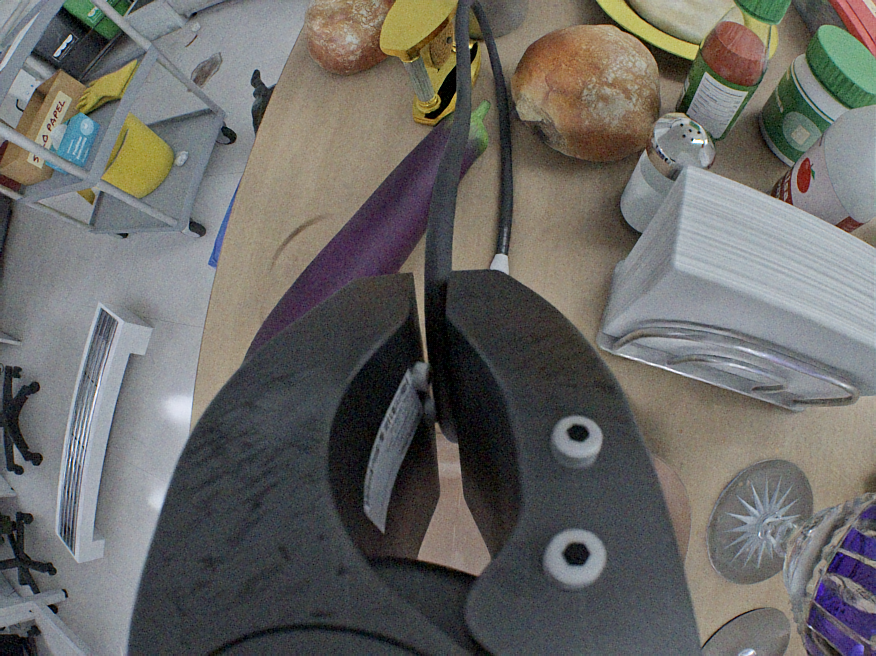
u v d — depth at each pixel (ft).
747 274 0.339
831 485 0.602
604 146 0.728
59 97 2.434
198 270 3.938
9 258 5.334
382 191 0.754
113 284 4.249
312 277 0.742
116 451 3.851
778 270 0.332
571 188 0.818
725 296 0.362
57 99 2.420
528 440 0.166
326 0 0.812
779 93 0.622
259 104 3.210
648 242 0.495
